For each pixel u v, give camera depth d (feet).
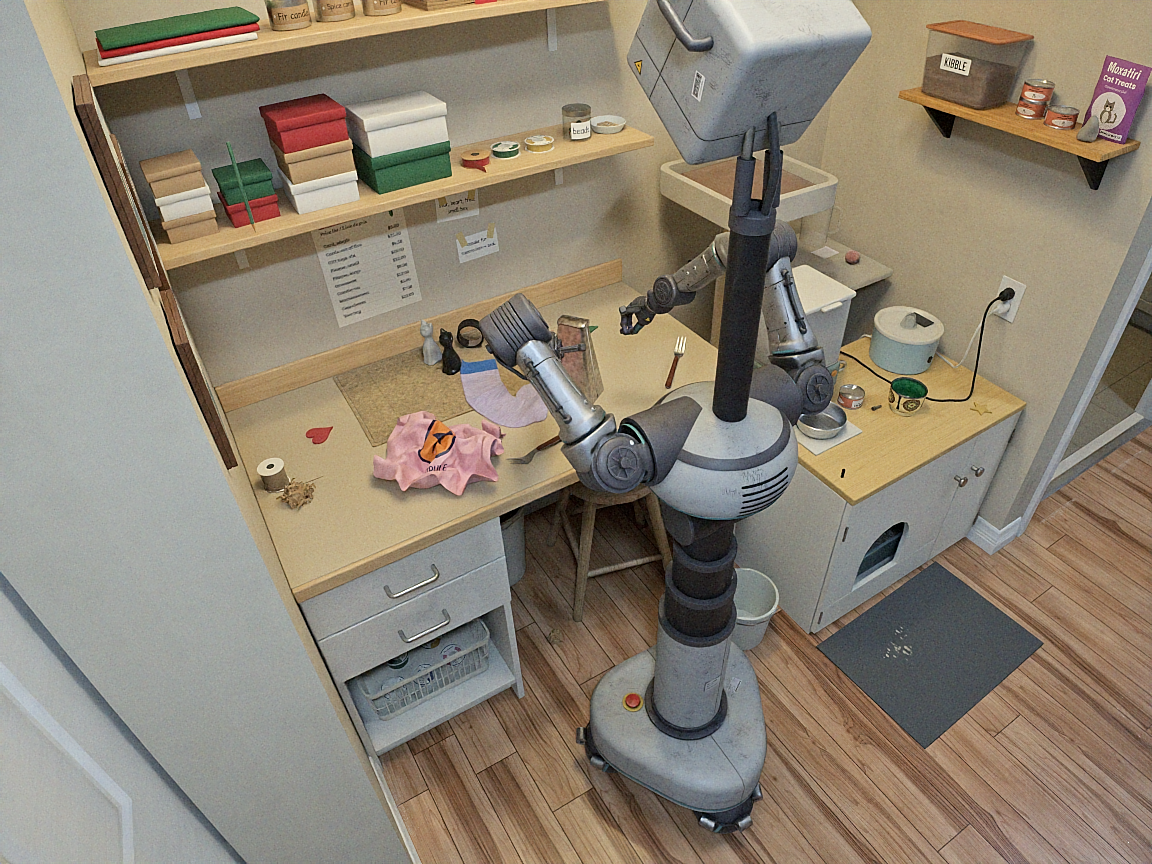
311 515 4.811
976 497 7.217
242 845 3.607
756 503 3.600
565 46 5.570
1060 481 8.360
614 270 6.986
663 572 7.551
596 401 5.664
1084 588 7.196
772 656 6.754
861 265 7.351
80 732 2.461
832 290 5.853
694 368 5.963
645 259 7.176
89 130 1.947
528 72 5.532
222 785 3.283
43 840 1.994
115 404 2.128
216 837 3.501
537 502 8.210
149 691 2.769
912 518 6.584
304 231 4.587
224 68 4.468
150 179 4.114
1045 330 6.248
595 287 6.977
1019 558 7.527
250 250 5.167
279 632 2.964
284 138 4.340
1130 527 7.791
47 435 2.067
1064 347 6.151
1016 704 6.275
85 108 1.917
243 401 5.713
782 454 3.610
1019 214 6.077
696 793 5.053
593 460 3.487
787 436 3.673
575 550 6.986
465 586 5.177
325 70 4.786
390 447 5.184
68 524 2.243
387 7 4.287
